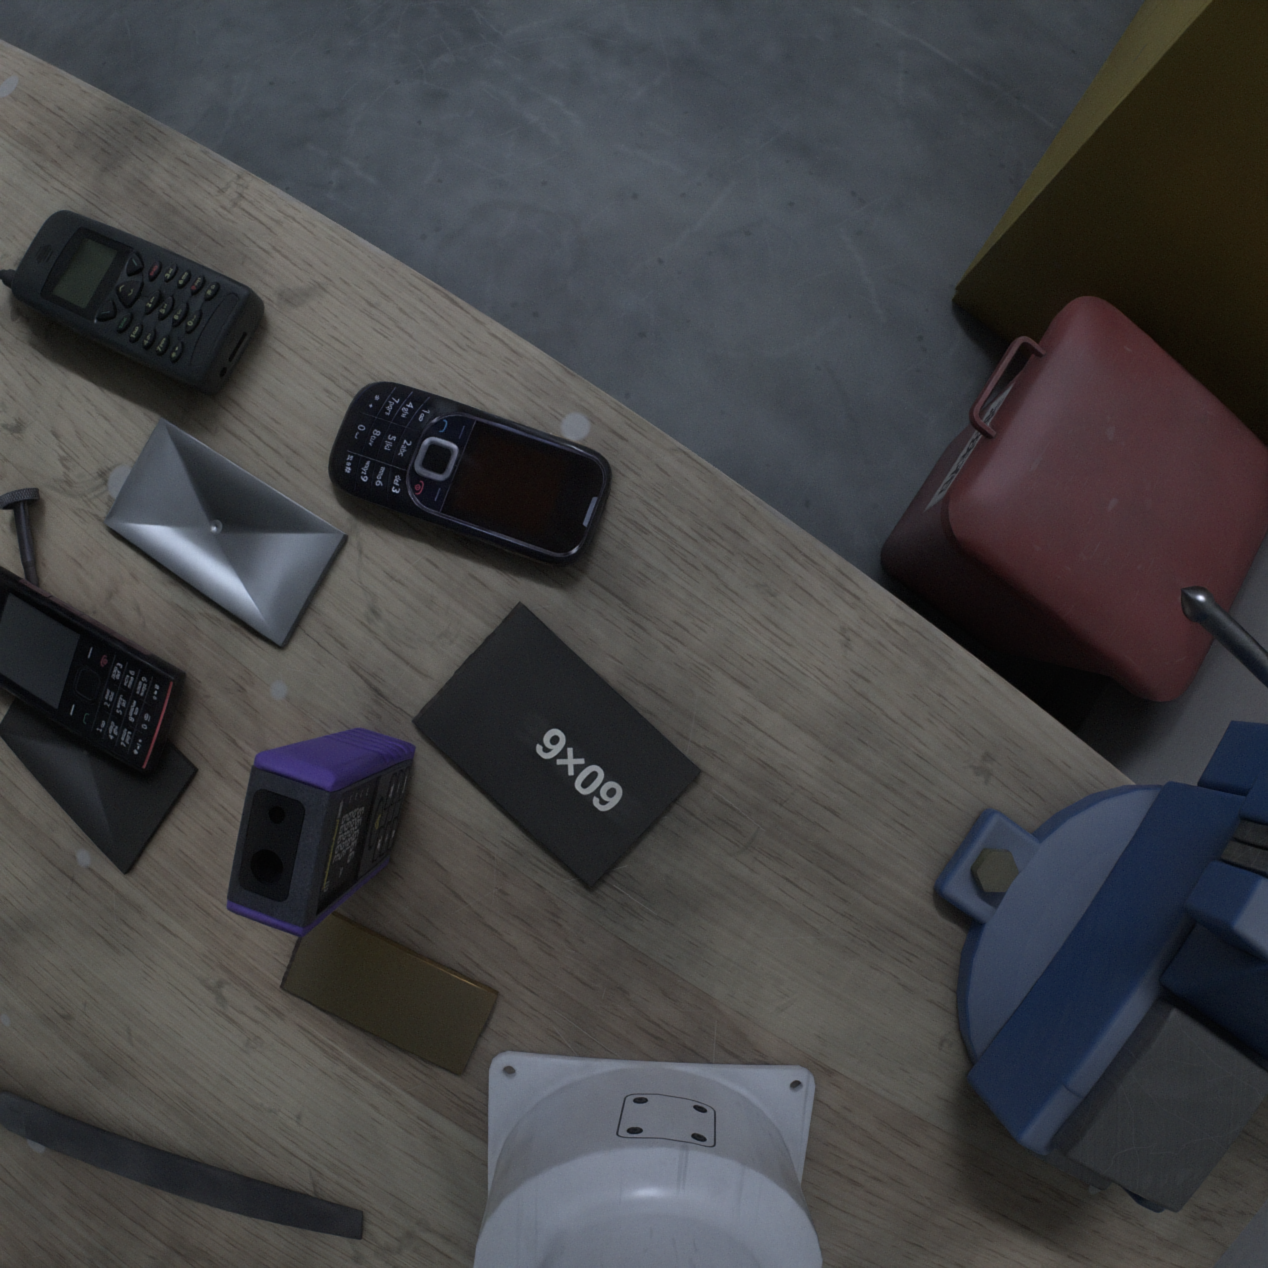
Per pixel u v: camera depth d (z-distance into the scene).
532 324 1.245
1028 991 0.346
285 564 0.355
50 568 0.356
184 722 0.357
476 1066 0.359
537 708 0.356
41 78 0.358
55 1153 0.351
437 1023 0.354
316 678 0.359
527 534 0.350
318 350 0.361
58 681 0.338
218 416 0.360
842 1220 0.363
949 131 1.270
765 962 0.363
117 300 0.331
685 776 0.358
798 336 1.257
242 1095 0.355
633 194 1.253
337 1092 0.357
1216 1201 0.369
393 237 1.241
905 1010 0.365
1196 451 0.804
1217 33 0.542
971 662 0.368
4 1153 0.349
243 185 0.361
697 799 0.364
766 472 1.252
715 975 0.363
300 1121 0.356
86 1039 0.353
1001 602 0.957
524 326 1.245
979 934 0.355
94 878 0.355
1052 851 0.353
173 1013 0.355
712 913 0.363
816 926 0.364
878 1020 0.365
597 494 0.350
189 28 1.234
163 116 1.231
